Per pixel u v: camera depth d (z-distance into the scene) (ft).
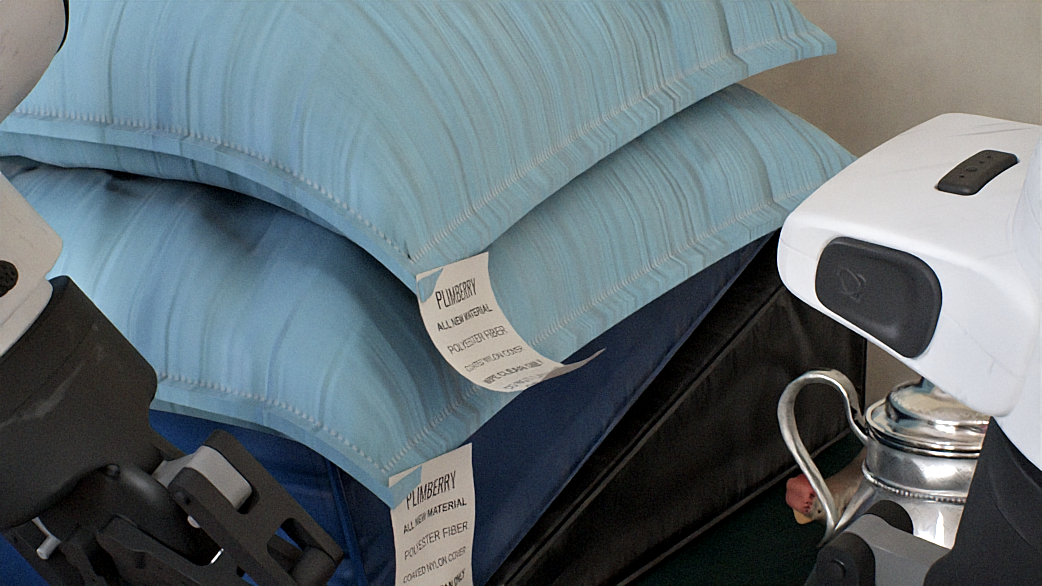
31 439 2.353
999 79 5.210
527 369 2.953
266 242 3.070
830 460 4.461
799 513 3.975
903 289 1.549
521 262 3.201
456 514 2.956
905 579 1.786
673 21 3.678
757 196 3.793
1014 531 1.560
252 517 2.347
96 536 2.451
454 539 2.955
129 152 3.102
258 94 2.982
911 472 3.319
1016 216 1.503
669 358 3.938
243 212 3.134
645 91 3.574
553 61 3.333
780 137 3.910
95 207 3.170
